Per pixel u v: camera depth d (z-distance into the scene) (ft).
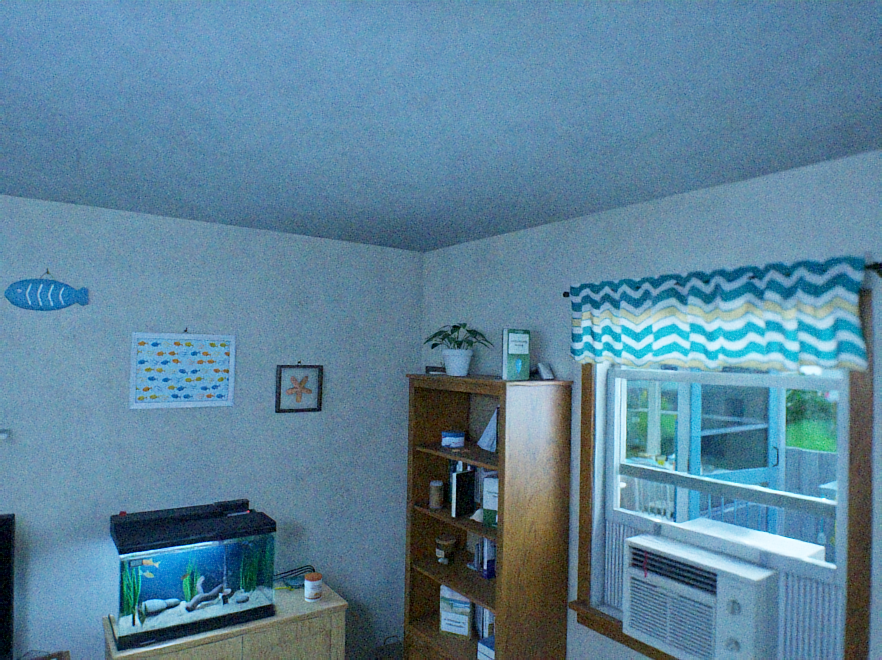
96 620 7.901
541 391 7.679
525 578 7.448
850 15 3.126
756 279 5.794
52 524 7.638
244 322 9.234
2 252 7.385
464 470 9.084
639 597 6.726
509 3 3.169
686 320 6.509
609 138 5.139
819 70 3.763
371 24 3.410
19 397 7.463
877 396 5.091
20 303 7.449
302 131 5.139
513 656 7.303
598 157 5.646
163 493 8.471
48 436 7.644
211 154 5.783
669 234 6.921
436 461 9.395
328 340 10.074
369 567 10.434
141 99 4.486
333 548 10.034
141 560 7.028
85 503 7.876
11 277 7.439
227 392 9.028
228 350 9.045
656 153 5.480
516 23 3.366
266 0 3.177
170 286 8.598
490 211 7.924
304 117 4.825
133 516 7.727
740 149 5.290
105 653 7.639
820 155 5.355
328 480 10.013
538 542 7.595
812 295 5.326
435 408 9.406
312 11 3.282
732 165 5.742
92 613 7.876
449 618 8.558
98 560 7.945
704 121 4.689
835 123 4.607
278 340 9.554
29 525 7.483
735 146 5.220
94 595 7.899
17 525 7.404
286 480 9.576
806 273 5.387
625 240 7.442
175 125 5.023
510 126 4.932
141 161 6.018
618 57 3.720
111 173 6.447
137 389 8.281
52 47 3.674
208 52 3.756
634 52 3.649
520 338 7.862
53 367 7.699
